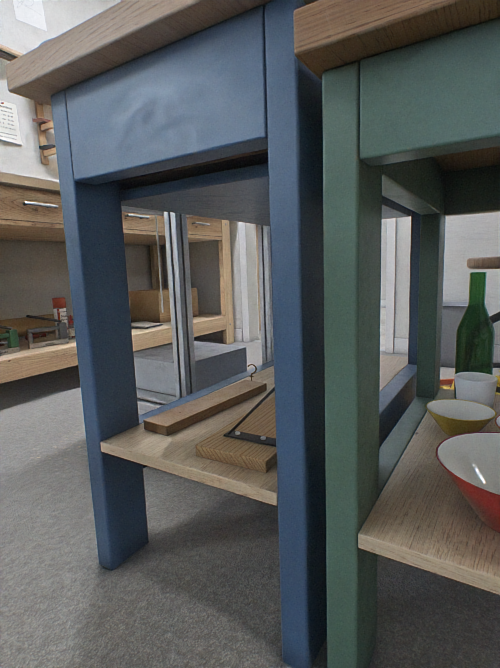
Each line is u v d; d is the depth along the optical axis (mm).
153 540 795
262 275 1365
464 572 399
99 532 717
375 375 483
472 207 850
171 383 1208
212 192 642
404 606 621
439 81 348
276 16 414
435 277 860
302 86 422
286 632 527
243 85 444
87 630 599
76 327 664
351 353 425
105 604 645
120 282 697
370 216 434
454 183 860
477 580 394
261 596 650
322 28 353
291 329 458
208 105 471
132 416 736
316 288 480
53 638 588
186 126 491
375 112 378
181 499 935
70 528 842
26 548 784
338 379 437
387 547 437
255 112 441
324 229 421
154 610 630
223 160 588
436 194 787
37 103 2326
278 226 447
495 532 447
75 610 635
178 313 1046
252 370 1119
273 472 555
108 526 704
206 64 464
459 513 483
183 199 695
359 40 348
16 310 2307
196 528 827
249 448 591
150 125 520
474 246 2065
